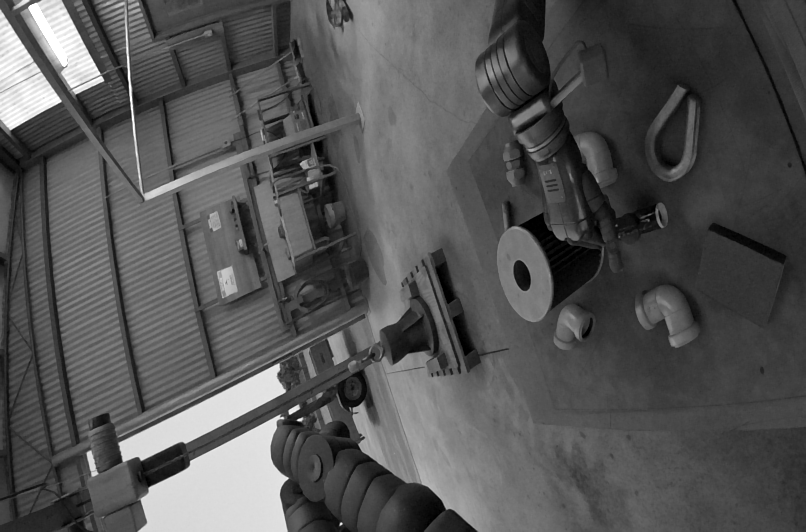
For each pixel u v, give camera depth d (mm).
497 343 2063
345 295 4882
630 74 419
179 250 4444
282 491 120
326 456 102
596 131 498
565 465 1702
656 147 403
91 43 3383
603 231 385
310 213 5103
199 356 4237
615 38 423
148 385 3962
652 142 399
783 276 286
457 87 1774
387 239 3424
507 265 571
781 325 295
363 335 5786
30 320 3494
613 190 497
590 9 444
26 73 3008
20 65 2875
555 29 519
